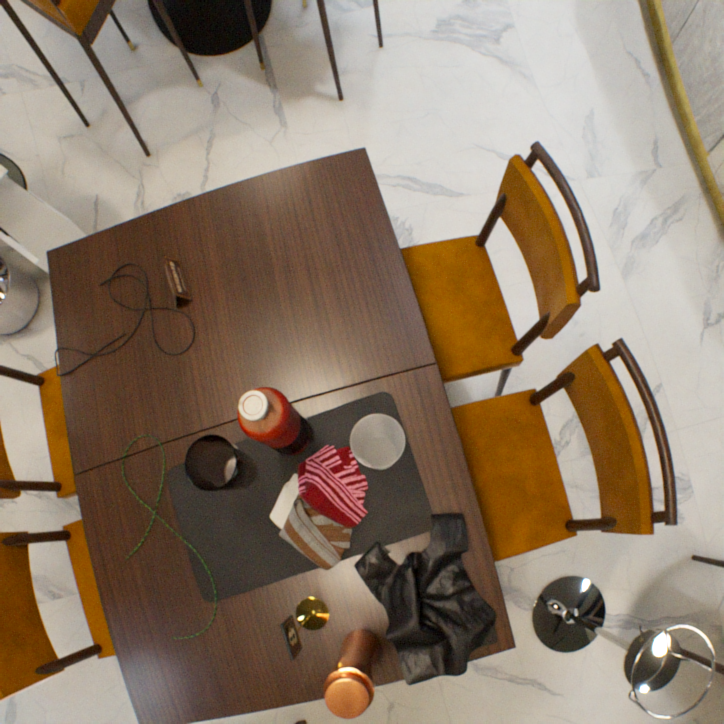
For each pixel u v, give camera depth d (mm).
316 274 915
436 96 1739
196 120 1737
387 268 915
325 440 891
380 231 920
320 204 925
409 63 1750
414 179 1712
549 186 1711
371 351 905
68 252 923
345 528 875
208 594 875
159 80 1750
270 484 886
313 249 918
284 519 860
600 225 1701
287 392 901
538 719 1593
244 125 1734
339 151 1722
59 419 1181
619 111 1736
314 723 1594
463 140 1725
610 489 965
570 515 1163
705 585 1618
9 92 1746
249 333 908
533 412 1177
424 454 893
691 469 1643
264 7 1754
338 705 603
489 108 1735
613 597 1617
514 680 1602
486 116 1733
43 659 963
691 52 1573
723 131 1526
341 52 1755
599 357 851
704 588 1617
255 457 889
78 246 924
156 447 895
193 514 884
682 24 1587
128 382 904
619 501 924
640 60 1750
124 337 909
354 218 922
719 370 1666
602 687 1598
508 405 1178
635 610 1614
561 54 1752
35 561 1627
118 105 1504
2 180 1194
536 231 939
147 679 868
